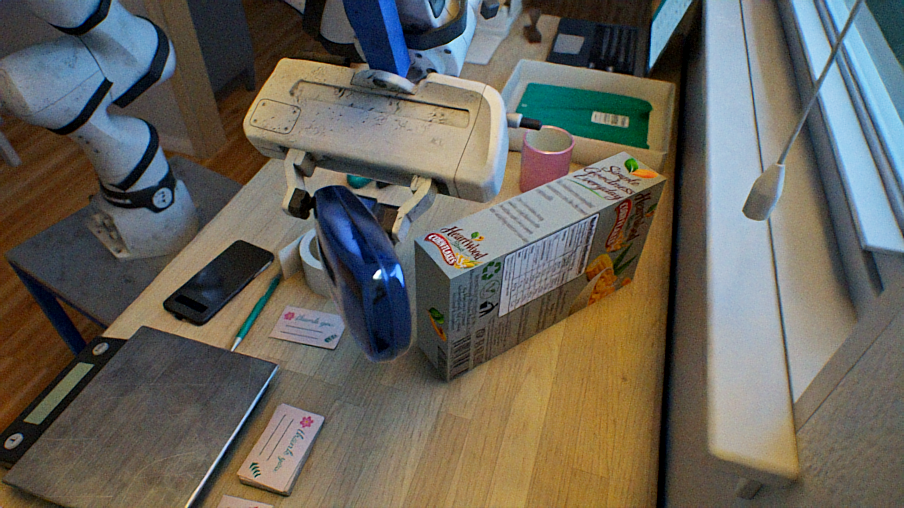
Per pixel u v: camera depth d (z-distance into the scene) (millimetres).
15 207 2110
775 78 671
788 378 374
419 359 729
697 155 915
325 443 645
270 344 742
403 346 344
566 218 650
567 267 700
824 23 639
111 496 561
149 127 985
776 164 337
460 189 409
